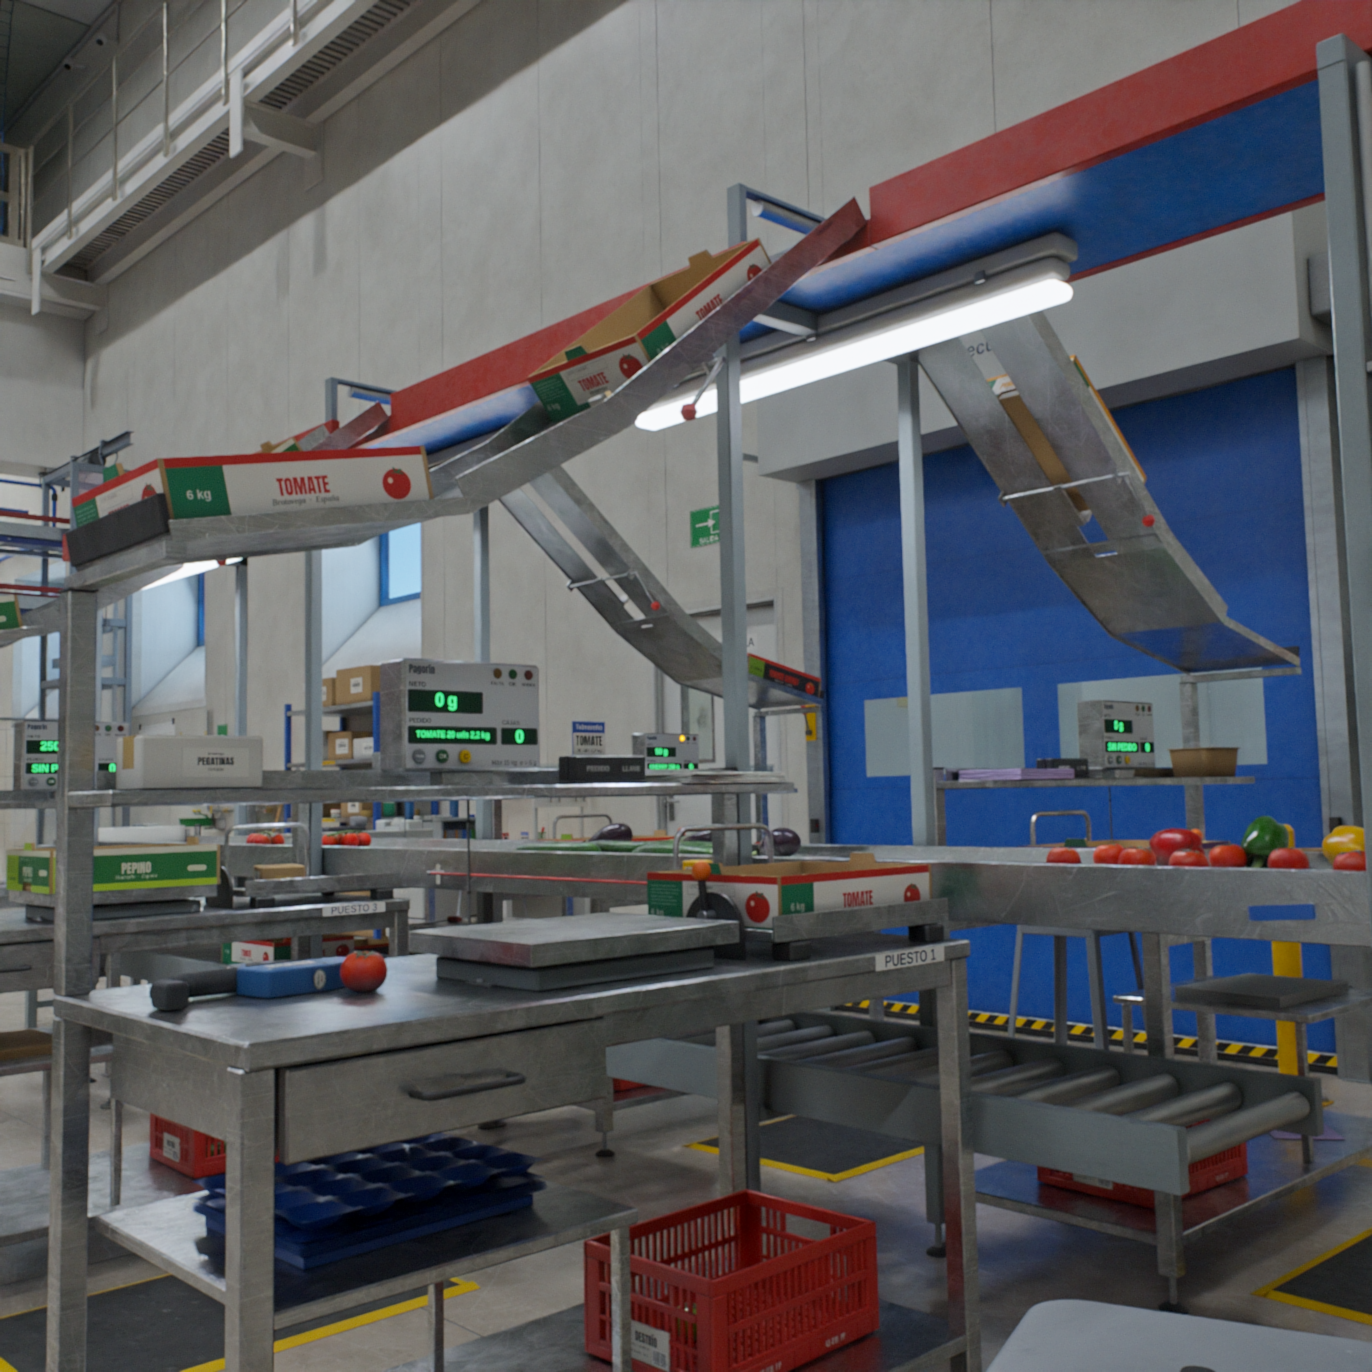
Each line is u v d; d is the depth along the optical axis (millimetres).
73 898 1921
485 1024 1701
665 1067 3035
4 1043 3215
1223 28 5588
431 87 10001
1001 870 2400
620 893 3141
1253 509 5364
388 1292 1618
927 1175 3186
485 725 2280
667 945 1973
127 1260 3253
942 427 6037
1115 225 2667
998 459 3508
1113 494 3421
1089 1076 2713
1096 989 4011
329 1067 1561
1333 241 1986
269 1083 1517
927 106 6676
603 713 8284
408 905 3695
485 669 2288
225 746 1939
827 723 6897
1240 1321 2741
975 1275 2341
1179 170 2435
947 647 6389
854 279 2917
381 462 1964
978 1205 3540
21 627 3331
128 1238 1814
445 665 2236
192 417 12841
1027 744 6046
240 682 5914
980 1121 2433
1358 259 1962
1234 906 2095
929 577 6481
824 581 6978
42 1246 3372
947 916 2412
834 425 6497
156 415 13466
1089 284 5534
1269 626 5291
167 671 13925
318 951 4115
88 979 1926
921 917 2363
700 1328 2090
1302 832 5154
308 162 11309
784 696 5220
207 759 1922
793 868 2615
